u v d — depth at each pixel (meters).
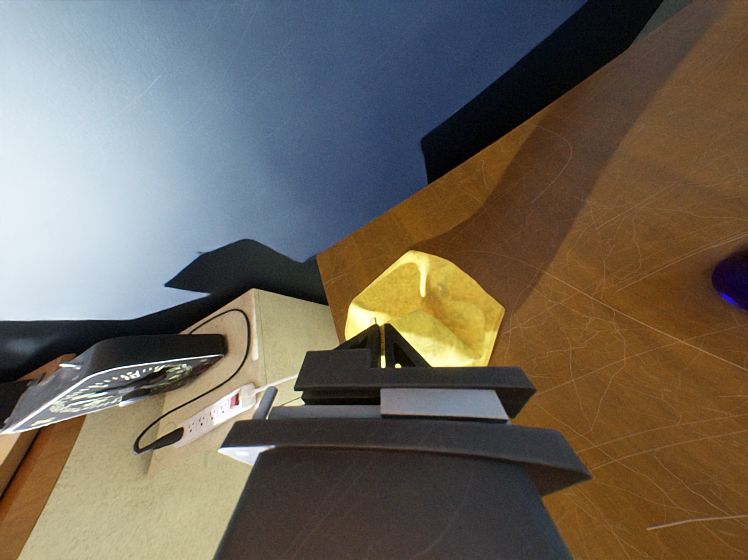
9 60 0.223
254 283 0.631
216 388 0.529
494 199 0.229
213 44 0.229
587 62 0.400
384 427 0.059
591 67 0.412
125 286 0.477
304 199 0.419
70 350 0.634
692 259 0.163
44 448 0.487
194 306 0.633
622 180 0.190
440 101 0.347
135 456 0.557
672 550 0.140
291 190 0.391
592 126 0.212
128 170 0.296
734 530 0.136
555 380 0.169
